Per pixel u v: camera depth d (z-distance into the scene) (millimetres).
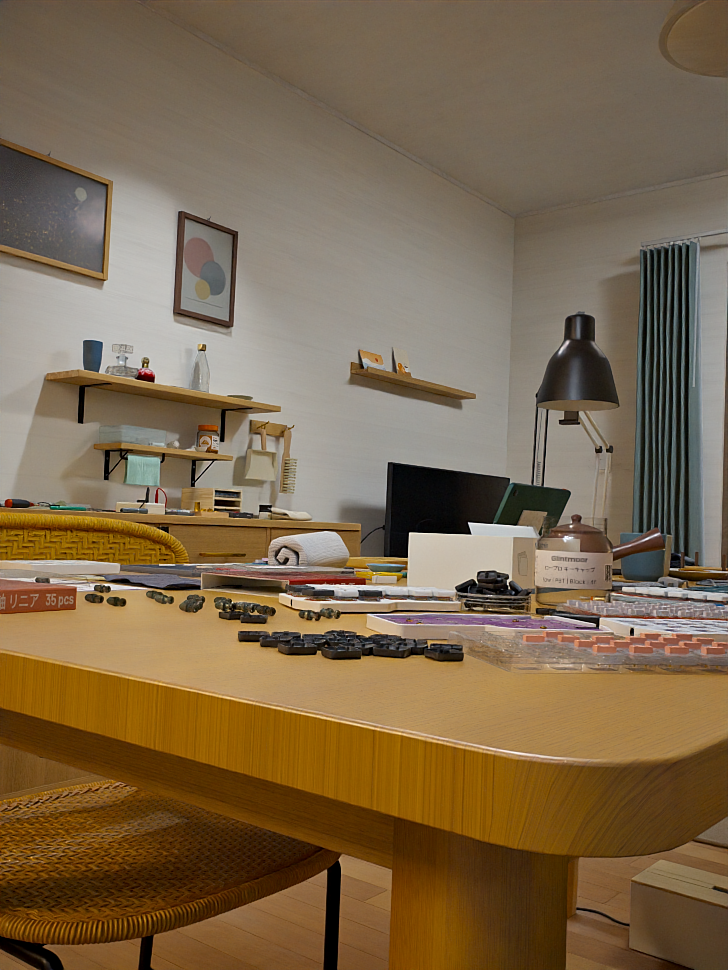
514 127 3737
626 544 1293
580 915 1962
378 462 3875
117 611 652
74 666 414
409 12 2945
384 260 3901
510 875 373
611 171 4146
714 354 4080
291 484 3465
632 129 3718
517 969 378
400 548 3605
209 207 3147
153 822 1127
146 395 2907
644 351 4139
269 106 3369
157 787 515
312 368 3553
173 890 916
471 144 3914
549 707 352
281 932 1820
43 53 2664
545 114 3613
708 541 4048
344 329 3700
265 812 463
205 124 3133
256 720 342
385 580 1114
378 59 3243
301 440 3506
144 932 839
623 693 392
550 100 3497
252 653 466
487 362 4546
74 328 2741
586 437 4430
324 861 1013
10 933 826
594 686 407
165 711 374
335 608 696
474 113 3627
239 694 353
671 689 408
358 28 3050
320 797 442
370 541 3835
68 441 2726
